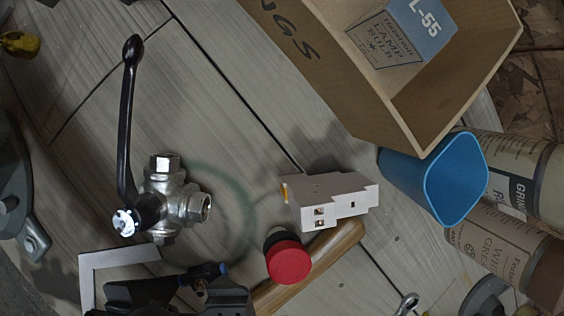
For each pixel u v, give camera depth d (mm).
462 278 342
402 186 238
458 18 240
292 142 272
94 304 260
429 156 195
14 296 964
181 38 242
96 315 181
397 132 173
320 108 271
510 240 211
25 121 224
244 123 263
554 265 146
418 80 261
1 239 217
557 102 194
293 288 269
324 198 204
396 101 262
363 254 302
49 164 237
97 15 224
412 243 312
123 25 231
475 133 248
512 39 170
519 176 174
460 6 224
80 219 251
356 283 308
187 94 251
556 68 173
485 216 262
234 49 251
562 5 122
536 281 159
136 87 242
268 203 277
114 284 192
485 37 213
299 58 231
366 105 186
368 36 229
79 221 251
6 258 935
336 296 307
